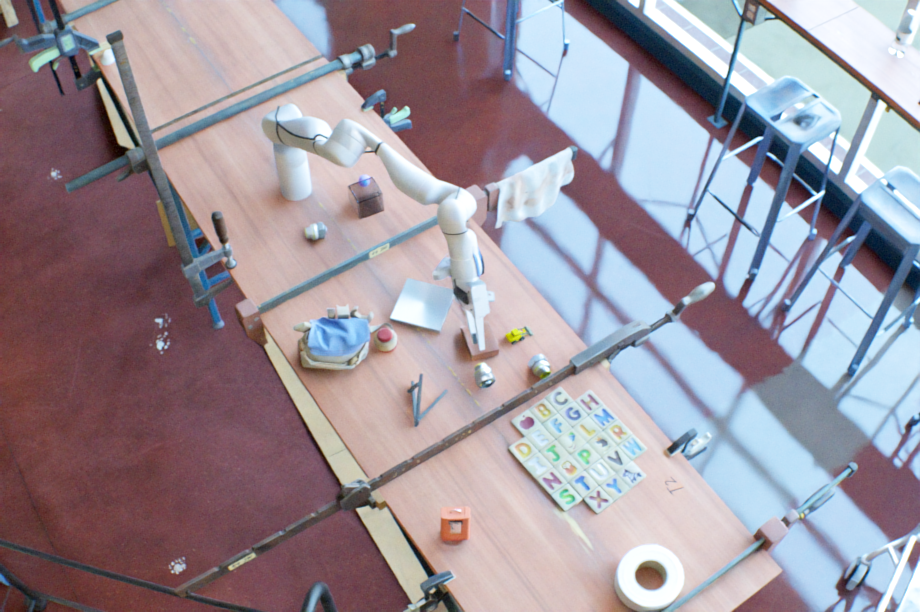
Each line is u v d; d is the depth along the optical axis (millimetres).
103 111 4644
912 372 3755
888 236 3279
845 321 3906
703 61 4568
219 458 3546
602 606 2160
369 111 3096
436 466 2374
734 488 3471
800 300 3969
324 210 2852
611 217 4226
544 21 5023
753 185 4348
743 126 4530
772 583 3248
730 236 4169
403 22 5013
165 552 3320
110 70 3242
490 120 4574
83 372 3757
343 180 2921
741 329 3884
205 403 3682
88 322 3899
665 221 4216
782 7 3462
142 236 4167
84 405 3668
